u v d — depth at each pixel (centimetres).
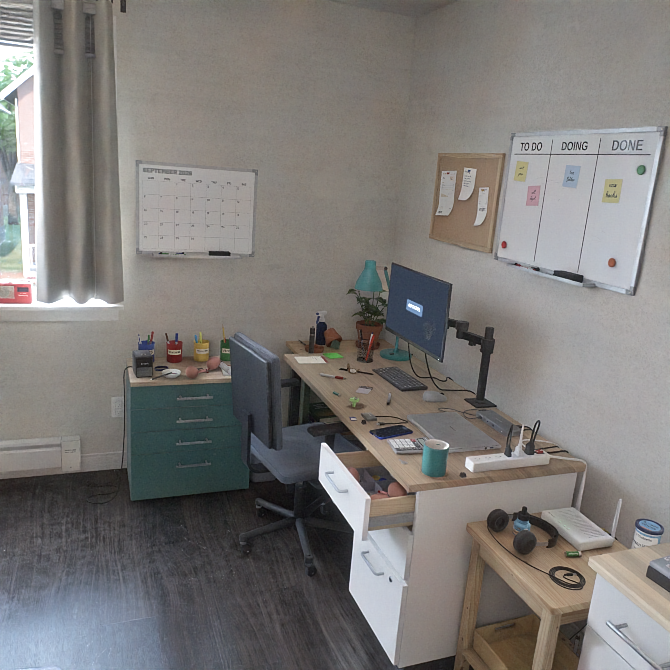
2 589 241.9
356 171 347.2
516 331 262.5
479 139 284.7
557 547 190.0
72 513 296.4
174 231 320.3
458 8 298.6
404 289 283.9
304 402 336.5
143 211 312.6
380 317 376.1
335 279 359.5
